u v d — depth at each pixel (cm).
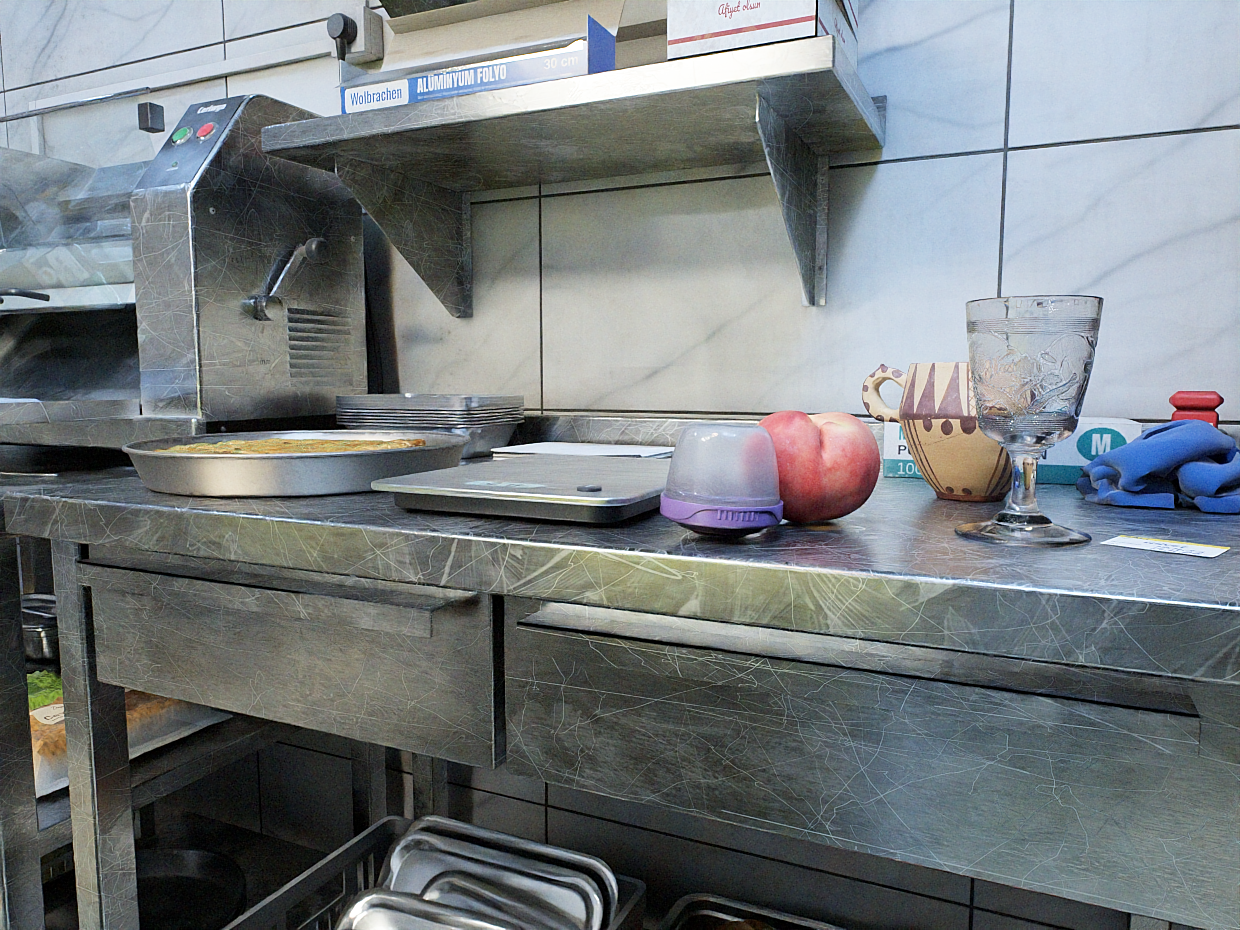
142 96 154.2
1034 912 104.2
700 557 51.4
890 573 47.0
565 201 121.2
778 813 53.7
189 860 135.6
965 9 97.9
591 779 59.1
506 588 57.2
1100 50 92.8
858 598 47.5
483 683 62.2
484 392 129.9
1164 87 90.8
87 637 81.0
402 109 95.3
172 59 150.2
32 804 88.9
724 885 121.1
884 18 101.6
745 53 79.0
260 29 141.3
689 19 81.2
